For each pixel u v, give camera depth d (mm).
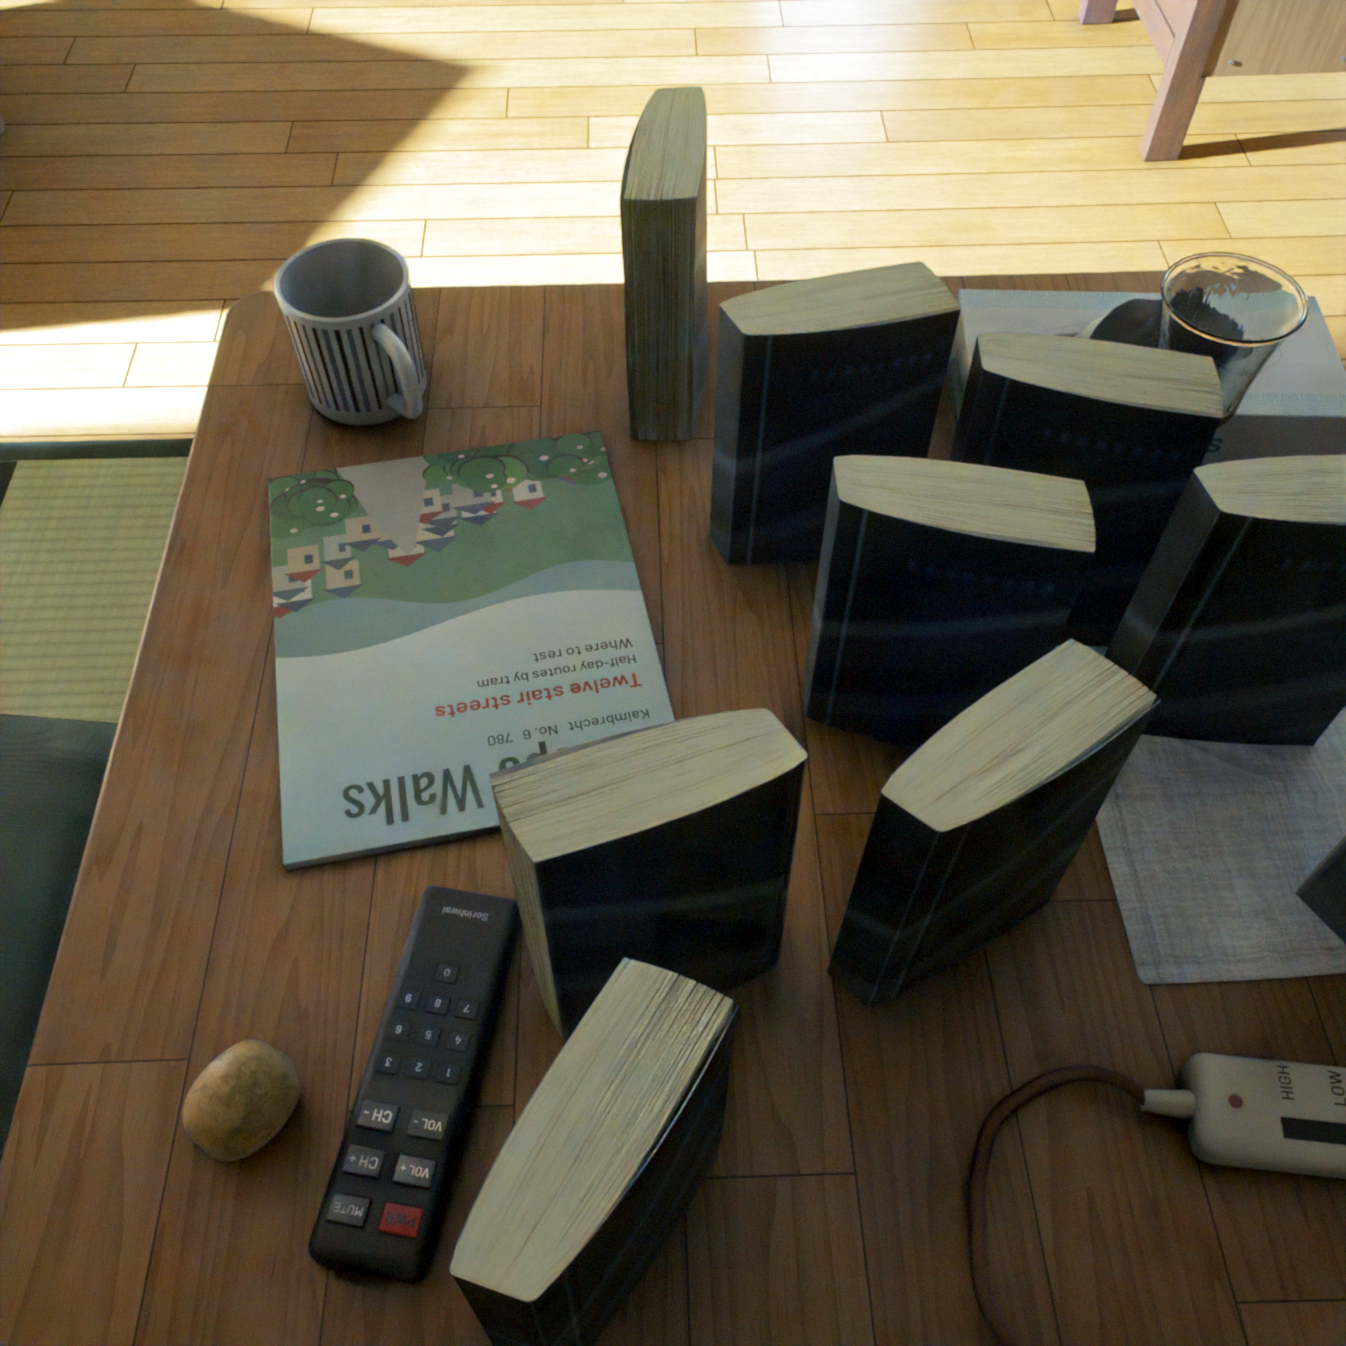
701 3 1964
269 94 1815
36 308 1540
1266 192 1674
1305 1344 525
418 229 1632
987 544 549
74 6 1956
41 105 1797
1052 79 1835
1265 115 1779
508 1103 581
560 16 1941
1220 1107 558
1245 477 566
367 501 791
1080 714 494
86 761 1057
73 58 1869
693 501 800
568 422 842
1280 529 556
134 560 1302
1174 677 651
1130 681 503
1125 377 605
